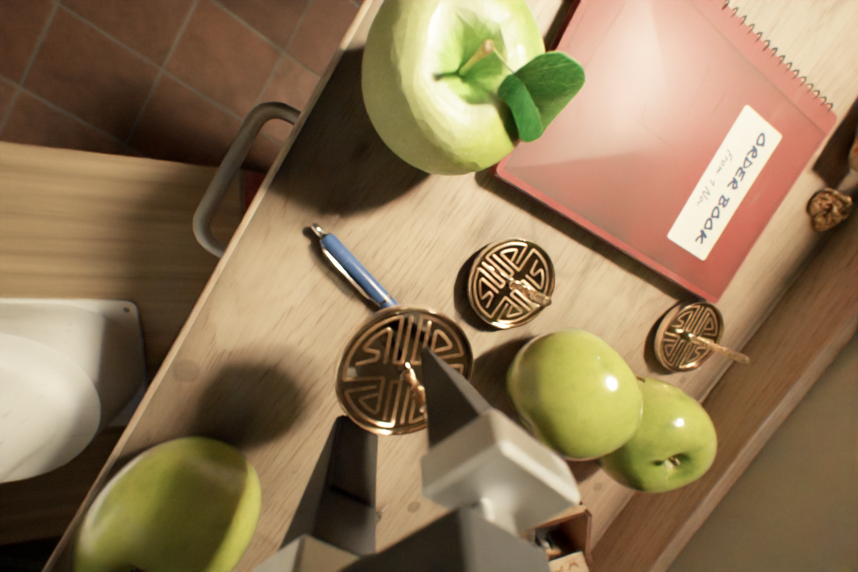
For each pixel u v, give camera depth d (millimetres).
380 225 219
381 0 188
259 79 961
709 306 290
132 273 341
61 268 327
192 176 332
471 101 147
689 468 242
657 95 226
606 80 216
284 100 986
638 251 252
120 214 326
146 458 186
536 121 157
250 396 228
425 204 222
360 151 205
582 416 199
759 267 301
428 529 79
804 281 309
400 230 223
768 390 293
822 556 247
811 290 302
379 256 224
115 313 342
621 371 206
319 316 225
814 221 298
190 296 358
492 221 235
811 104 255
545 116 158
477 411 97
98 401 294
